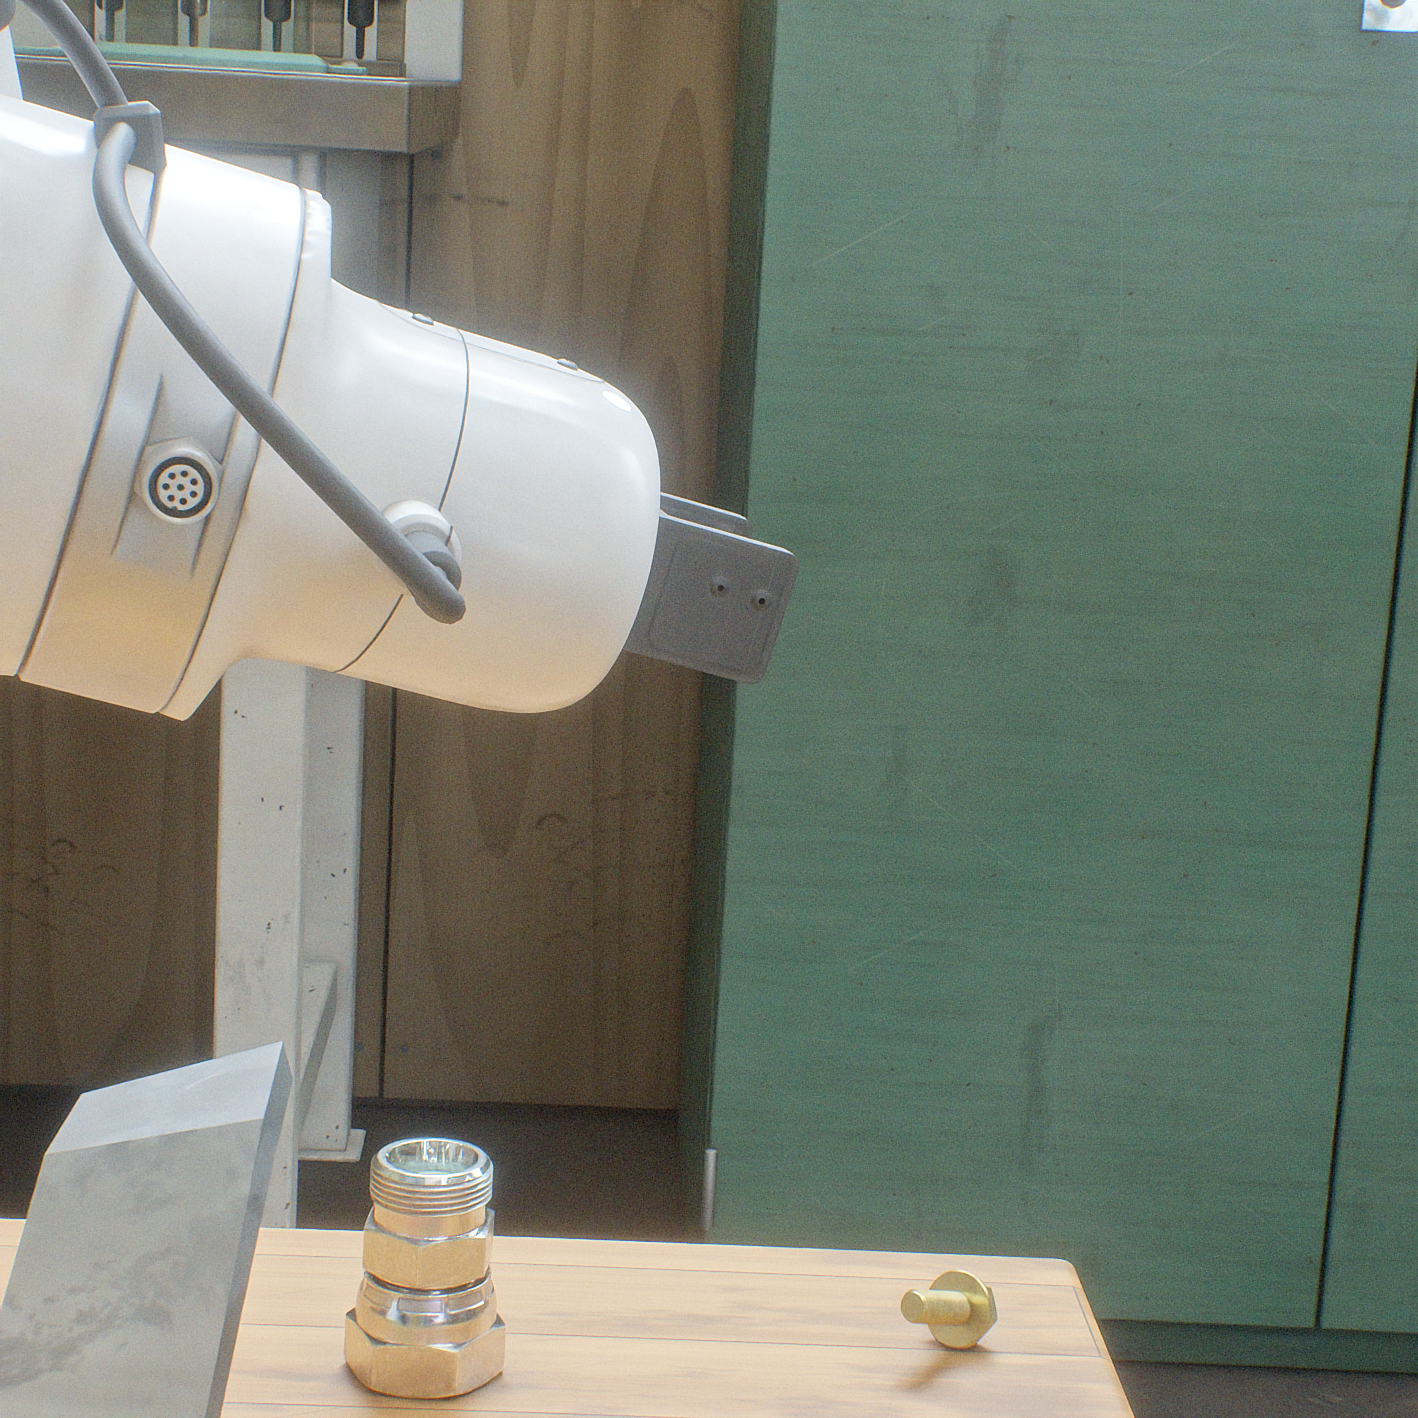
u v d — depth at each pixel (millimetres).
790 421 1957
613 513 388
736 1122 2063
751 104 2109
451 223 2395
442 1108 2574
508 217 2396
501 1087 2557
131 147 373
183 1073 278
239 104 1746
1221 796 2022
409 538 364
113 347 366
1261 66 1917
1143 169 1929
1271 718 2011
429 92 1928
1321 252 1944
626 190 2394
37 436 364
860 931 2035
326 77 1747
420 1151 645
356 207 2090
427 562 334
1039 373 1955
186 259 373
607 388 410
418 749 2489
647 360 2424
